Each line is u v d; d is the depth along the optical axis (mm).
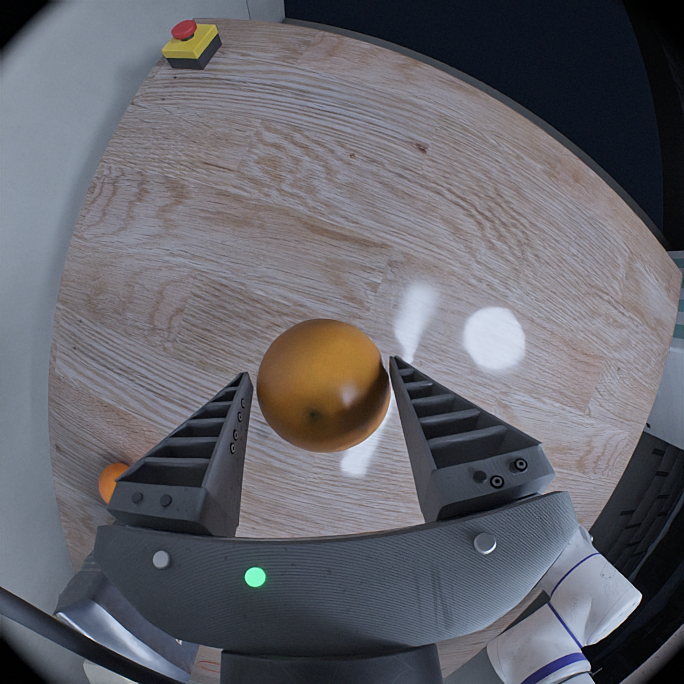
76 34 202
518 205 405
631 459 1460
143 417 401
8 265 346
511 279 421
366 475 446
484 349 433
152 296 377
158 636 225
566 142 1090
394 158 380
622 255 438
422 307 415
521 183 400
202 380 402
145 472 94
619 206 423
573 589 379
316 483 441
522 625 393
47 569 486
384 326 414
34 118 250
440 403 116
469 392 441
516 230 411
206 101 338
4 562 298
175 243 370
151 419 402
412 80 360
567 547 472
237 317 394
